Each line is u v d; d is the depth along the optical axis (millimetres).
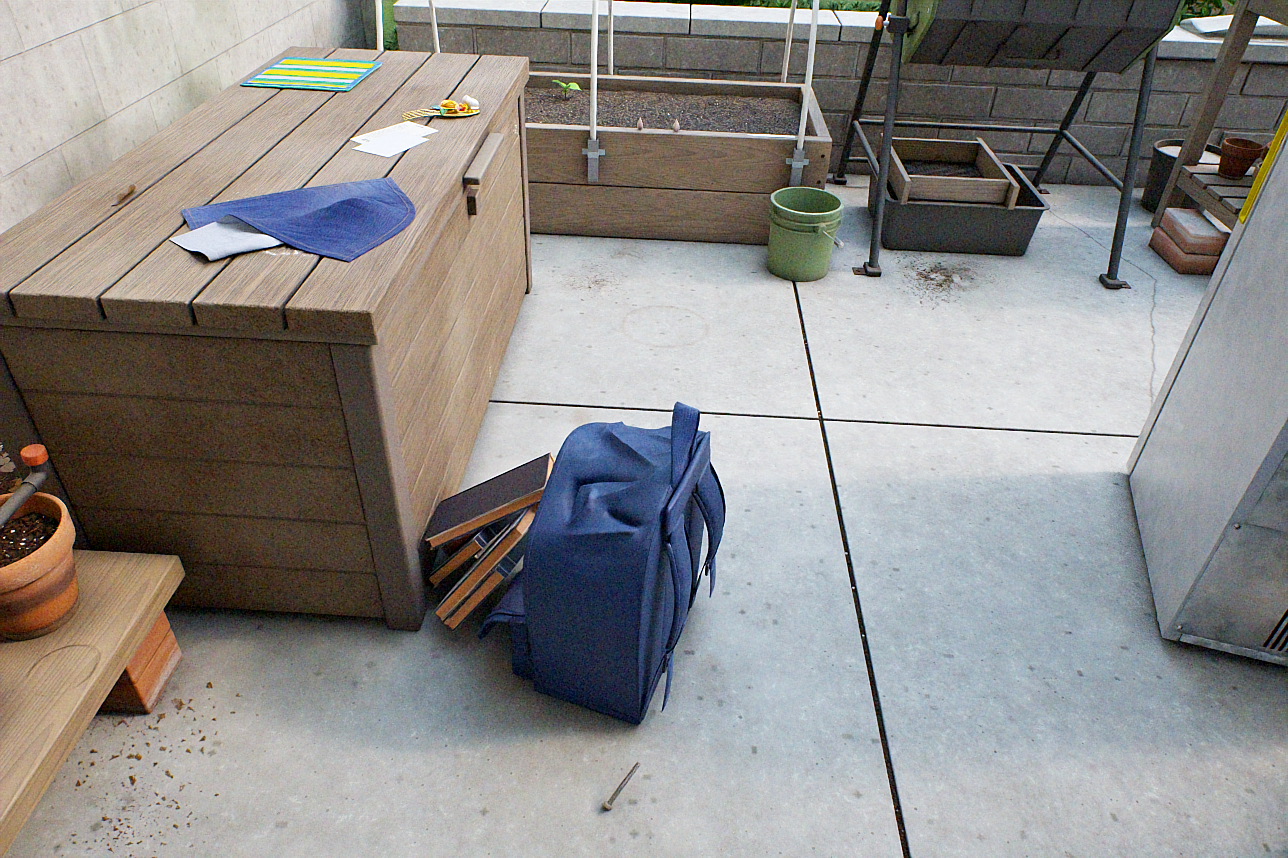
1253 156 2389
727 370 1945
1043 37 2122
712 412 1817
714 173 2365
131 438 1137
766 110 2612
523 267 2115
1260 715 1251
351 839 1065
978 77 2770
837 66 2771
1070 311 2219
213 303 997
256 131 1471
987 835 1094
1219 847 1091
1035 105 2810
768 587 1421
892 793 1141
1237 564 1230
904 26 2191
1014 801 1132
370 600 1296
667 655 1130
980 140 2612
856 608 1397
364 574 1265
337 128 1496
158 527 1229
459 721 1202
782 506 1583
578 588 1055
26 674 1042
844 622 1367
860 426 1789
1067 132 2656
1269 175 1313
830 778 1150
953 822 1106
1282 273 1196
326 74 1739
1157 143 2737
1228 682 1296
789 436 1754
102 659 1063
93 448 1150
